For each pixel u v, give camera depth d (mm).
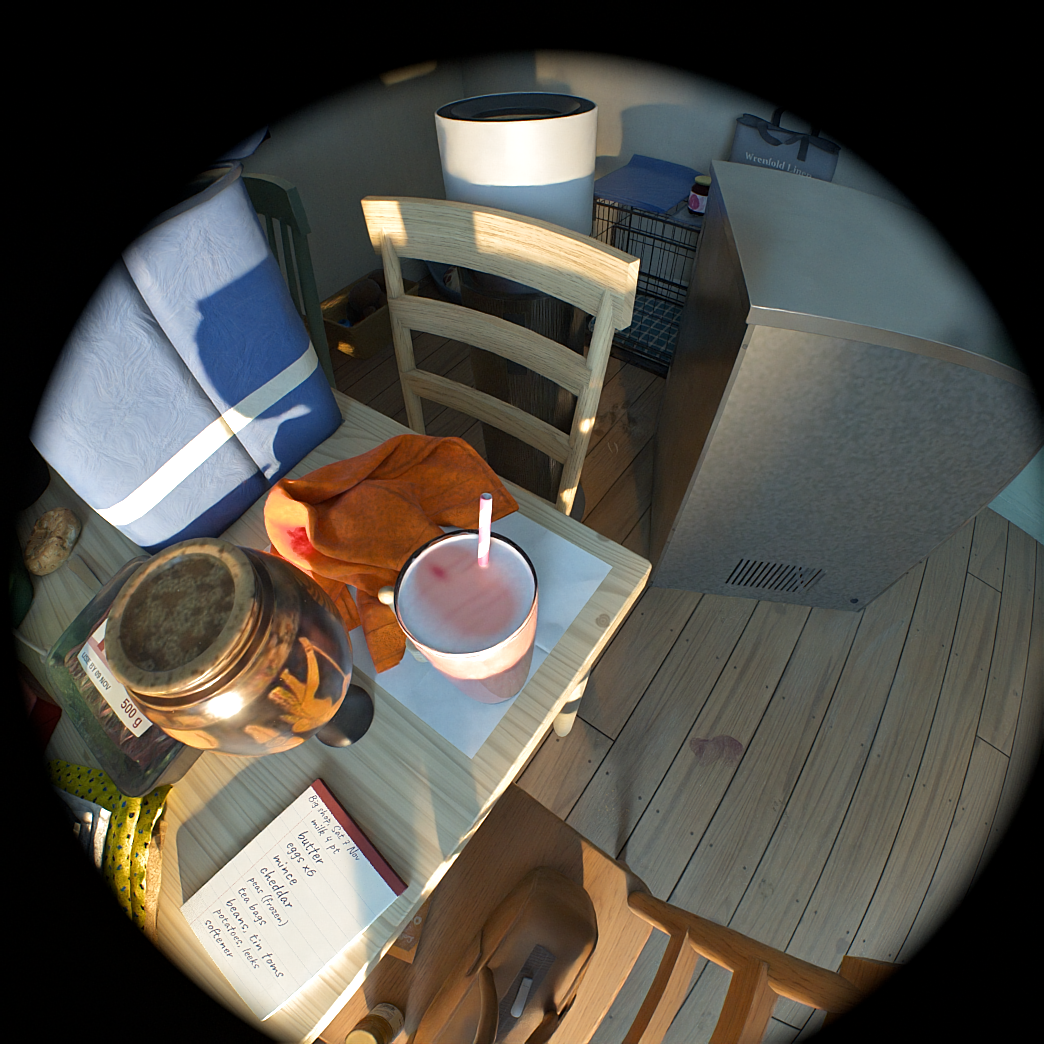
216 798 334
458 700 372
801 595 1168
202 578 203
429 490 475
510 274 585
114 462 327
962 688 1097
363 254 1786
